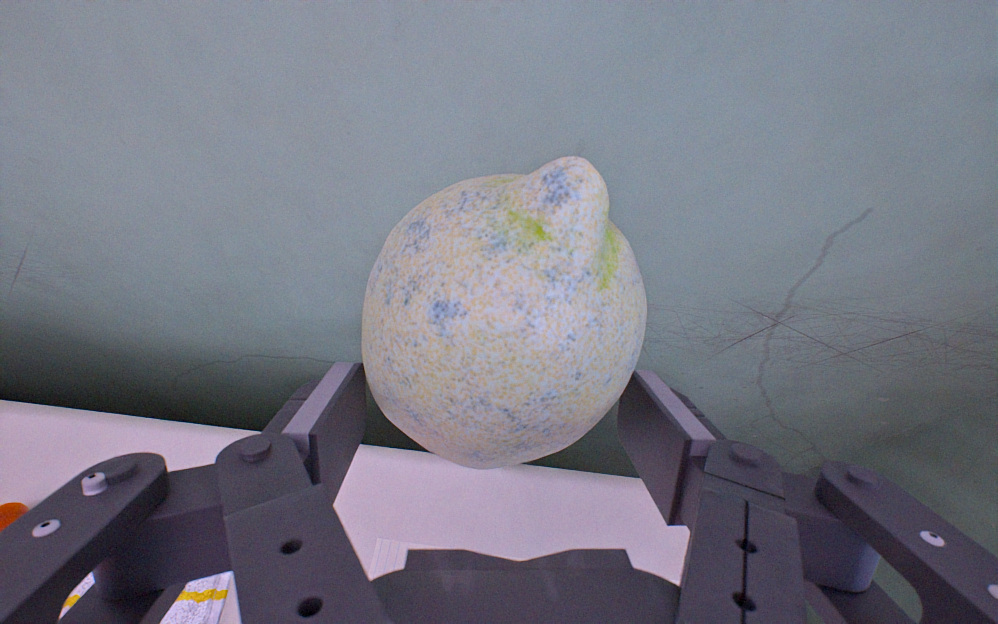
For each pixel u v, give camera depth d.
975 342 0.430
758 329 0.448
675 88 0.259
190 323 0.558
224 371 0.674
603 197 0.084
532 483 0.364
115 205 0.391
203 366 0.666
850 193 0.306
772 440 0.682
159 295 0.510
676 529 0.353
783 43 0.235
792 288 0.392
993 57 0.230
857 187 0.302
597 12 0.231
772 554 0.054
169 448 0.359
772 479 0.076
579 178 0.082
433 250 0.088
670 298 0.421
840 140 0.275
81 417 0.369
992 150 0.271
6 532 0.057
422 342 0.087
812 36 0.231
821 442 0.669
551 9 0.232
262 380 0.688
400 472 0.361
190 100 0.298
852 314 0.413
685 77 0.254
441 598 0.052
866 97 0.253
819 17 0.223
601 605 0.052
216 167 0.344
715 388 0.561
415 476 0.361
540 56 0.252
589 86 0.263
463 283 0.084
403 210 0.361
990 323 0.404
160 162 0.345
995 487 0.490
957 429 0.537
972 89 0.244
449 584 0.054
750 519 0.059
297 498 0.058
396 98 0.282
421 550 0.060
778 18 0.226
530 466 0.377
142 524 0.066
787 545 0.055
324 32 0.253
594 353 0.089
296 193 0.358
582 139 0.293
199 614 0.295
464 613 0.051
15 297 0.548
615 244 0.093
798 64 0.242
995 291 0.370
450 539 0.336
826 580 0.078
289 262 0.434
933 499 0.555
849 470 0.077
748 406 0.594
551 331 0.083
